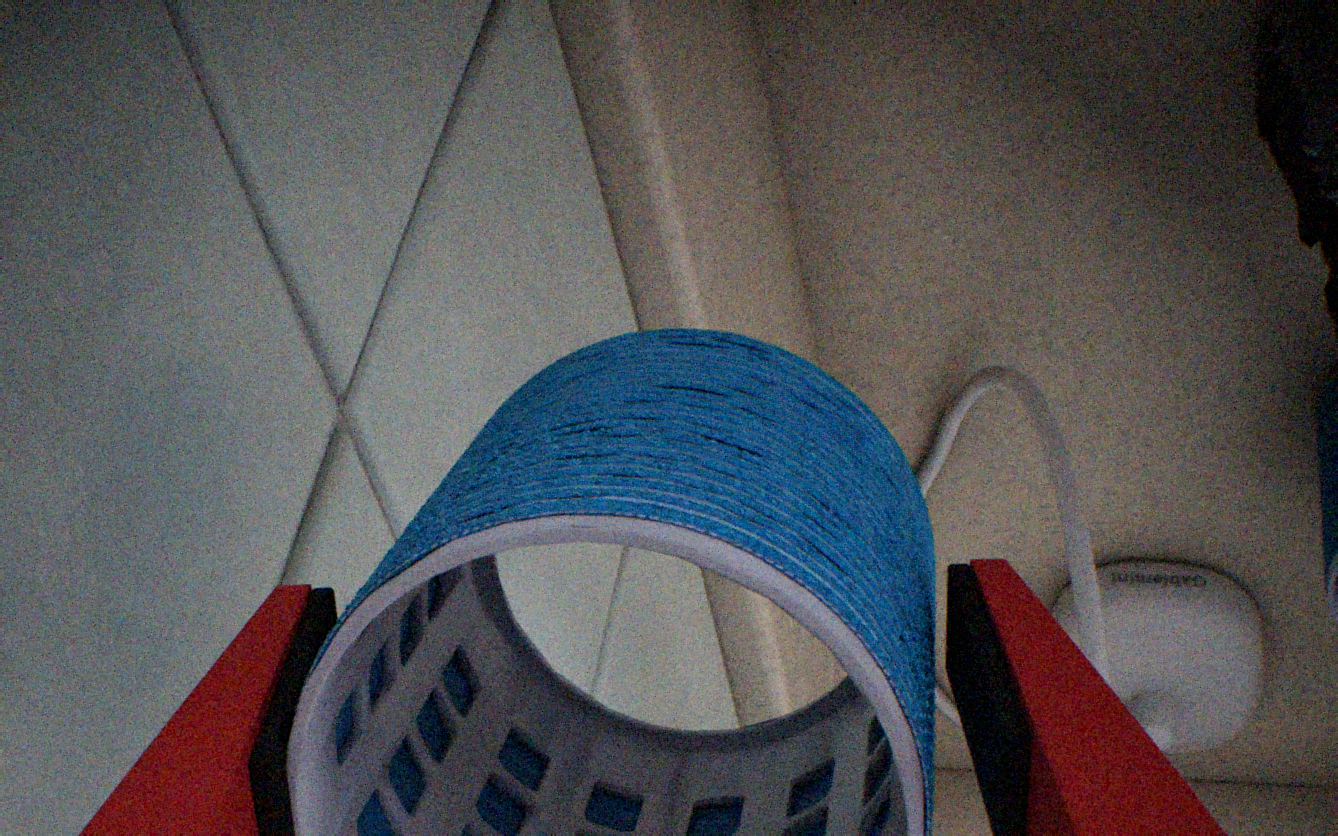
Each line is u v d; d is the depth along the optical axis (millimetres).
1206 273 432
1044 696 144
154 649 194
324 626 169
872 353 481
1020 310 457
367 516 245
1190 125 397
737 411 163
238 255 206
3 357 164
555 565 321
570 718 208
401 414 254
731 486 147
